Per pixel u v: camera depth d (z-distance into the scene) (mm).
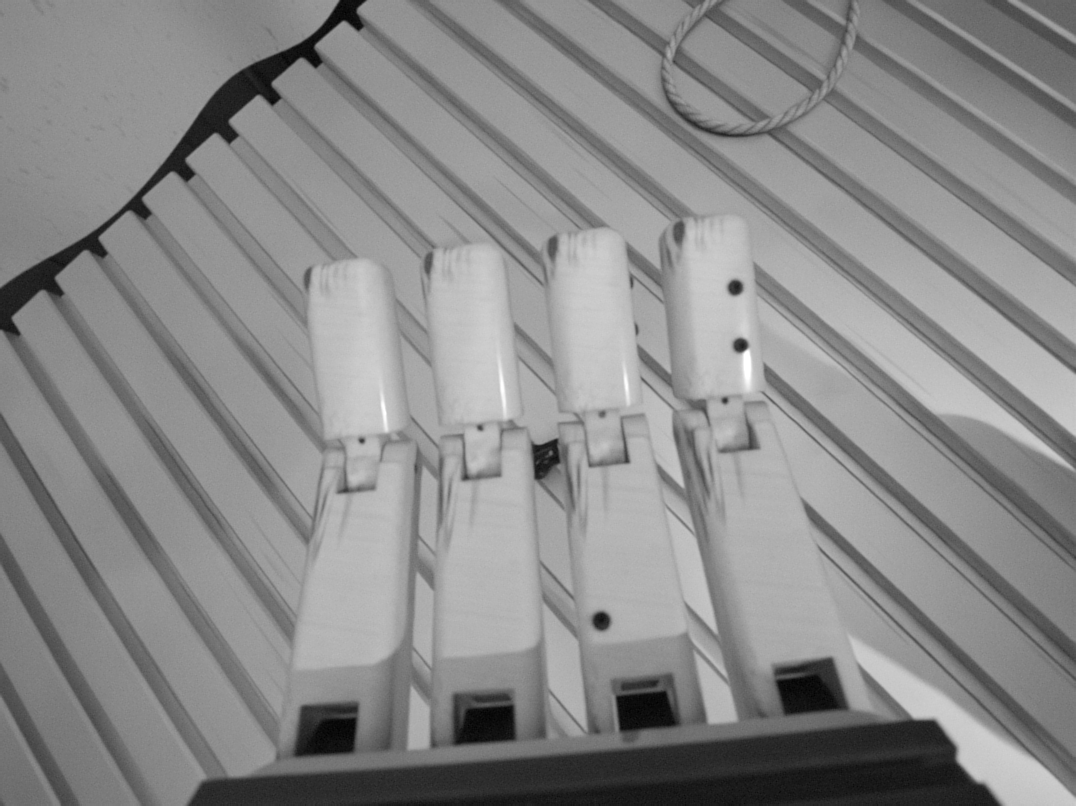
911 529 236
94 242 970
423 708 245
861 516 239
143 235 317
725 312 93
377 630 80
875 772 52
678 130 296
